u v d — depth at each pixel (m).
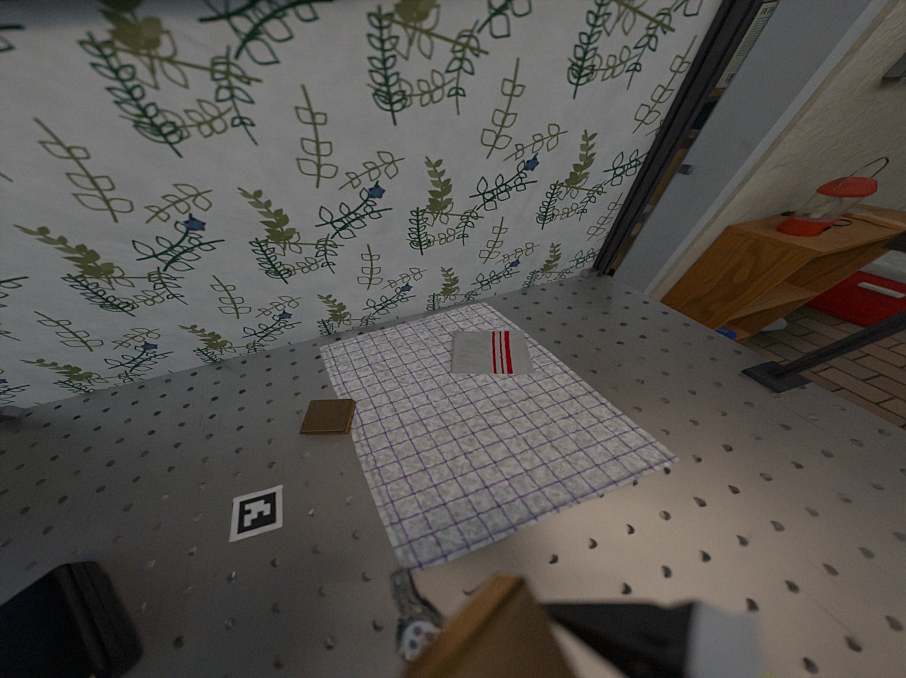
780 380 0.472
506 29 0.322
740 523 0.348
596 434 0.442
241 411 0.540
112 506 0.433
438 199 0.470
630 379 0.513
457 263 0.603
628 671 0.136
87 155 0.311
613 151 0.488
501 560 0.343
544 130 0.426
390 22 0.293
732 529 0.344
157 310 0.494
